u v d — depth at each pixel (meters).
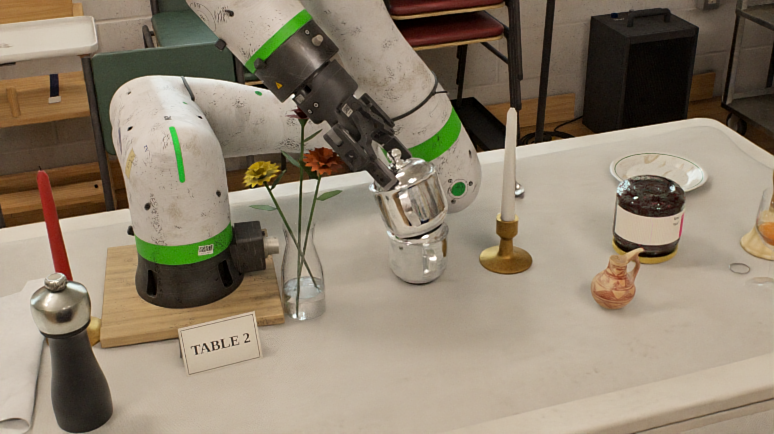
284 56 1.163
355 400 1.179
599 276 1.336
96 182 2.706
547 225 1.560
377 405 1.168
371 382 1.213
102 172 2.180
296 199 1.640
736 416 1.214
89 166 3.080
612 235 1.528
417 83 1.342
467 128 3.388
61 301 1.068
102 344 1.283
